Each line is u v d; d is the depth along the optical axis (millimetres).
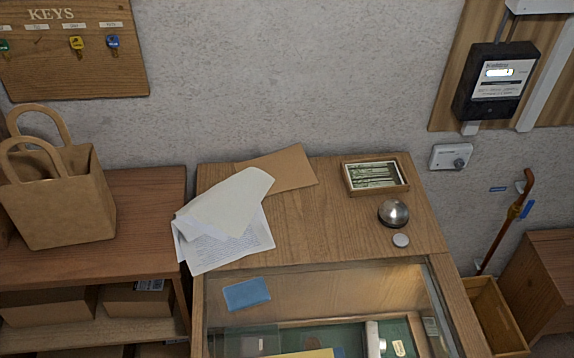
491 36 1209
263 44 1178
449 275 1168
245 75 1238
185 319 1394
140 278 1191
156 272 1182
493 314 1958
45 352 1695
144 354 1738
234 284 1125
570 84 1349
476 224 1827
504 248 1972
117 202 1332
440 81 1317
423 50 1239
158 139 1362
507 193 1709
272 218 1279
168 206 1326
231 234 1232
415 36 1207
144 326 1529
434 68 1284
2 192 1057
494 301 1941
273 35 1164
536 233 1855
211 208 1257
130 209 1315
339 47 1207
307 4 1115
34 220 1140
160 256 1212
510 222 1743
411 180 1386
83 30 1081
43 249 1219
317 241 1230
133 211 1311
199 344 1035
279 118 1353
